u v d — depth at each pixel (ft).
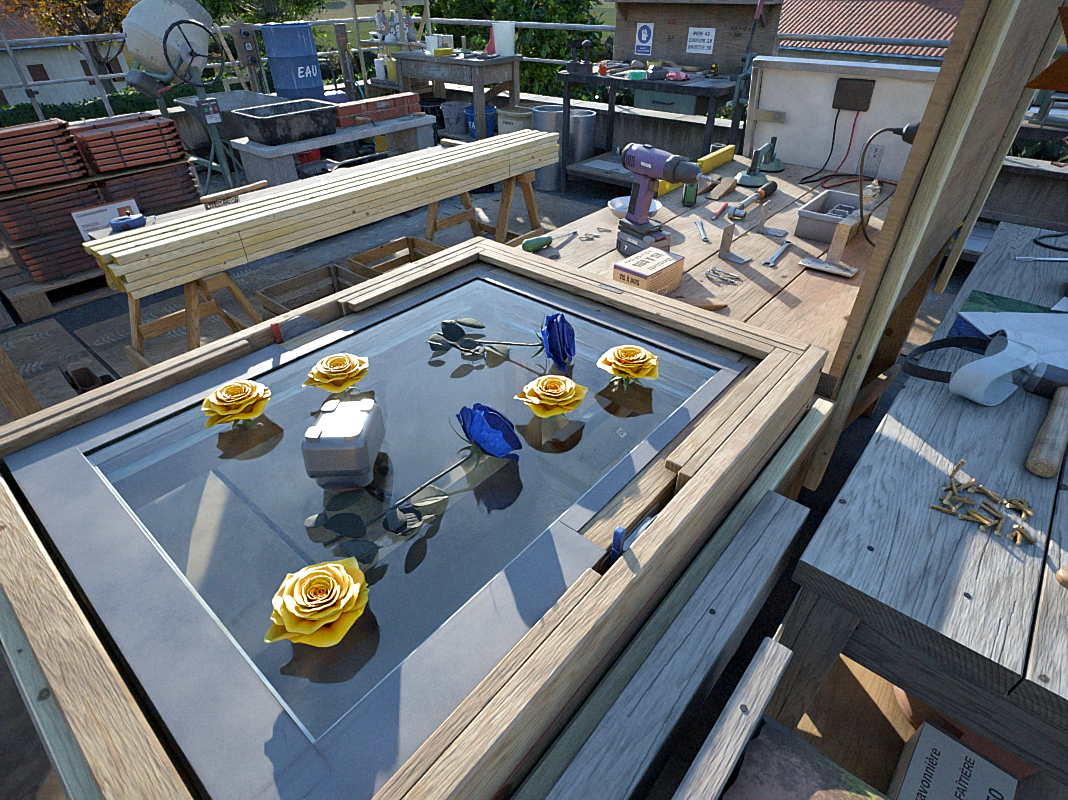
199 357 2.957
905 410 2.947
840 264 4.468
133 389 2.732
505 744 1.493
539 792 1.675
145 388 2.767
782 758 1.597
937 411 2.937
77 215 9.643
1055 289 4.042
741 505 2.570
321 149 17.429
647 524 2.021
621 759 1.655
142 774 1.442
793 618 2.531
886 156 6.281
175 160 10.651
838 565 2.181
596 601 1.771
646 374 2.767
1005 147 5.365
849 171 6.624
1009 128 5.288
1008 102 4.497
